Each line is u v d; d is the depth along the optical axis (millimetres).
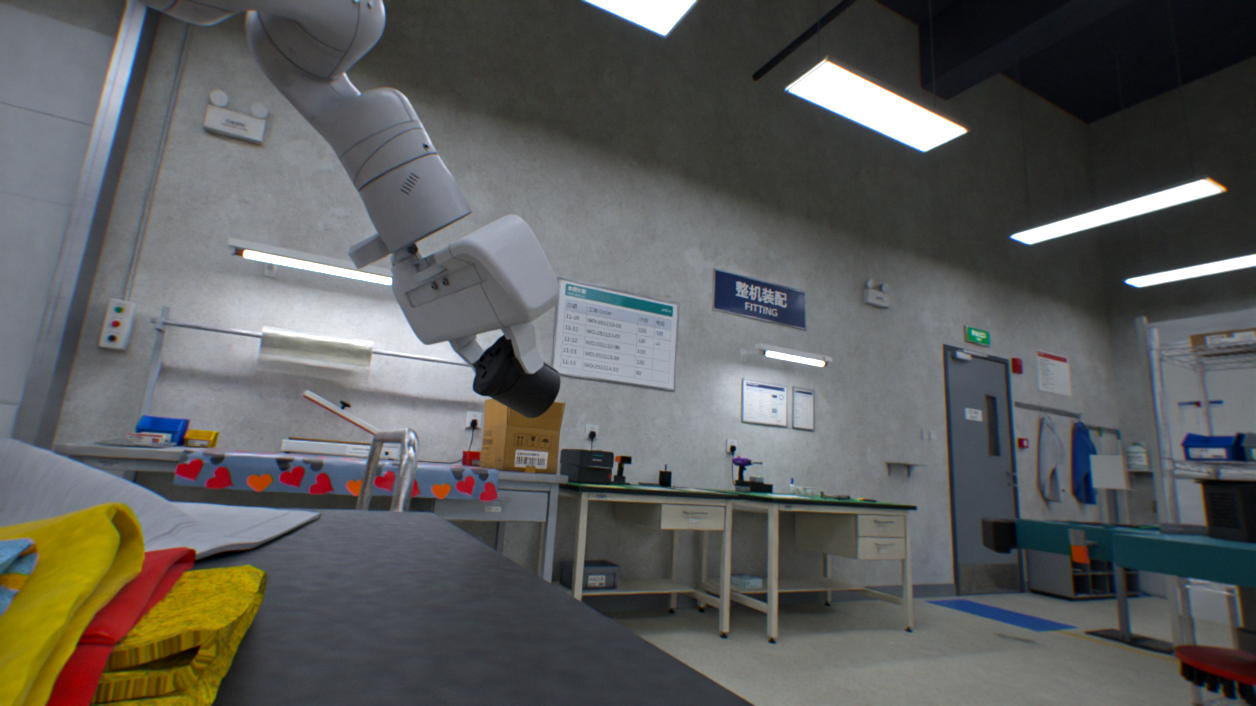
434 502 2336
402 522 549
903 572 3571
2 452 357
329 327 2987
